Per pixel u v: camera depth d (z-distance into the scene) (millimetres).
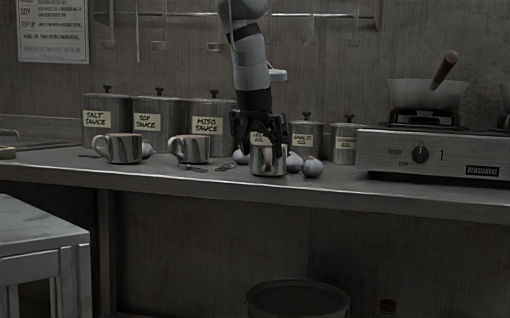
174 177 1117
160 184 1126
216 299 1839
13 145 1535
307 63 1631
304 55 1629
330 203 1049
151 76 1754
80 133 1812
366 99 1609
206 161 1357
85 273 699
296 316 1274
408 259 1663
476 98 1538
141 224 1856
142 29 1734
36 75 1851
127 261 1894
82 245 690
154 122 1558
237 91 1093
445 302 1659
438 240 1632
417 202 1010
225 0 1014
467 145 1144
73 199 1751
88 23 1773
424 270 1657
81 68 1807
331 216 1696
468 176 1155
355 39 1454
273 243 1756
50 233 674
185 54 1715
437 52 1541
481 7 1494
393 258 1673
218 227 1792
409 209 1015
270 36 1643
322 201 1052
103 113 1594
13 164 1201
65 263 677
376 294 1706
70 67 1816
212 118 1517
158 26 1720
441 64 1074
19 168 1199
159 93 1613
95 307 1958
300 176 1218
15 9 1826
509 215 976
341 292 1454
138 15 1623
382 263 1684
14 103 1890
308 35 1519
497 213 980
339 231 1698
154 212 1837
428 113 1575
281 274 1769
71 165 1217
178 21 1702
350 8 1575
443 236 1626
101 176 1155
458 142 1147
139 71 1761
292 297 1435
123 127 1635
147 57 1746
